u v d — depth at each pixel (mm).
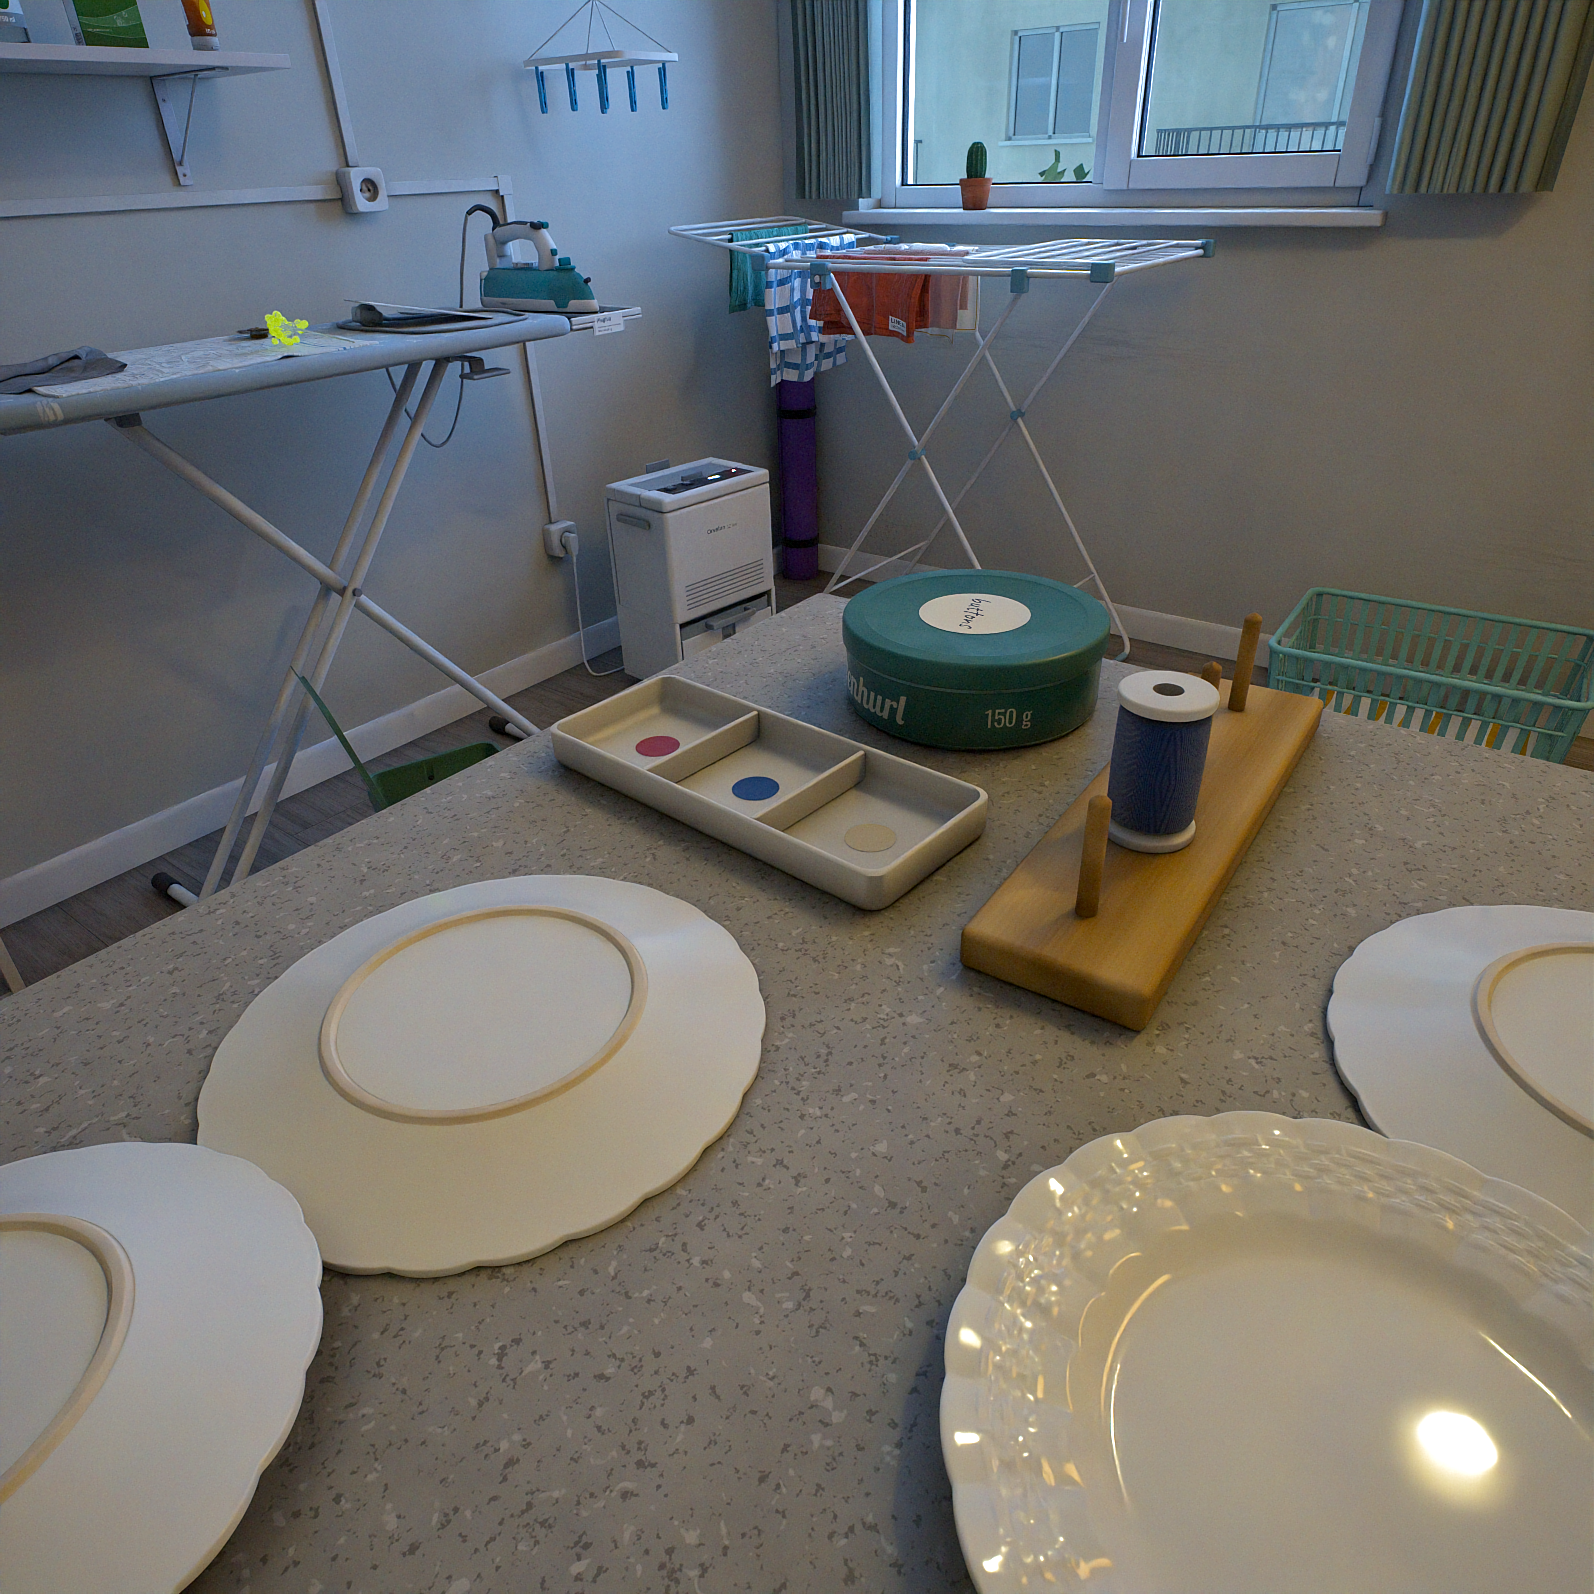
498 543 2574
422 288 2237
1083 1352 235
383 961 351
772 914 389
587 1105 298
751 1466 225
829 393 3182
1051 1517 204
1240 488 2590
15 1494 200
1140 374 2620
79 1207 266
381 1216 275
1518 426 2208
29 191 1678
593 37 2385
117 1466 207
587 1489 223
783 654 591
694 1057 318
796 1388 239
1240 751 448
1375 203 2196
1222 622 2755
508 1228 272
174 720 2089
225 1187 278
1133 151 2502
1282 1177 269
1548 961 332
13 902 1943
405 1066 309
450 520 2451
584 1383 242
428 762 2049
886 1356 245
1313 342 2368
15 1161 298
